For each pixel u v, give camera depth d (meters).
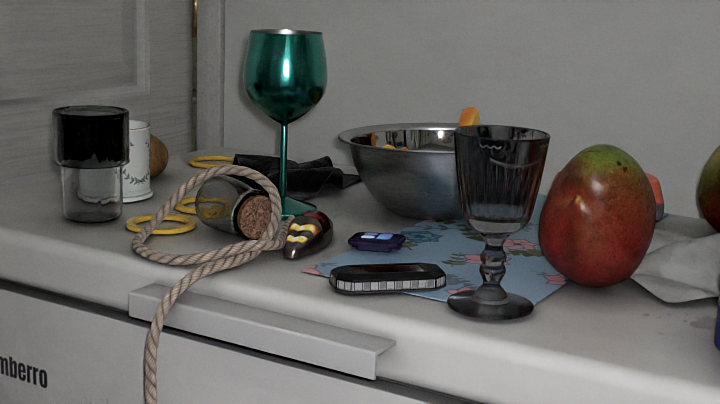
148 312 0.963
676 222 1.251
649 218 0.936
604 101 1.409
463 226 1.182
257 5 1.668
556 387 0.805
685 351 0.823
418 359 0.864
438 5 1.508
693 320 0.897
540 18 1.435
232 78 1.716
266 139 1.702
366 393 0.901
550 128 1.454
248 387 0.967
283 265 1.013
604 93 1.407
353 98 1.606
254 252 1.018
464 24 1.493
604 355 0.808
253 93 1.164
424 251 1.072
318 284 0.957
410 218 1.220
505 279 0.987
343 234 1.136
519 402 0.823
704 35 1.329
